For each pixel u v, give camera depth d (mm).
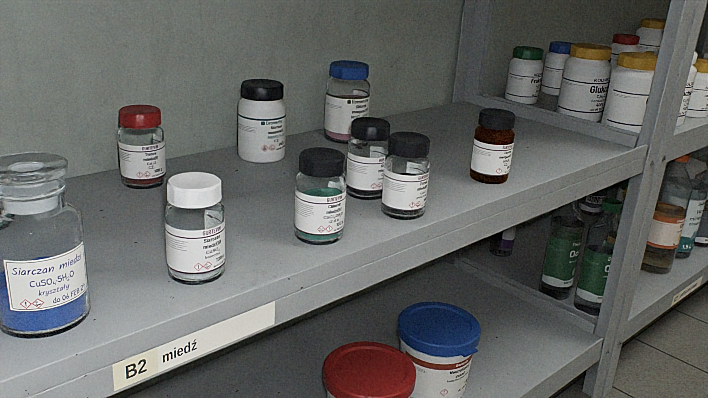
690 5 1008
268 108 915
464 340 1010
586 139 1155
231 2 946
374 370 933
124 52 863
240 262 670
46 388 478
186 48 920
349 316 1260
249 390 1047
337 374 920
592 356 1200
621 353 1436
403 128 1151
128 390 1033
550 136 1159
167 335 536
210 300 601
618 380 1348
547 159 1039
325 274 643
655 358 1427
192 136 970
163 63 904
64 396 490
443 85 1326
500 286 1390
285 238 726
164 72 909
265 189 854
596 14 1643
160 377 1068
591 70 1218
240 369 1093
